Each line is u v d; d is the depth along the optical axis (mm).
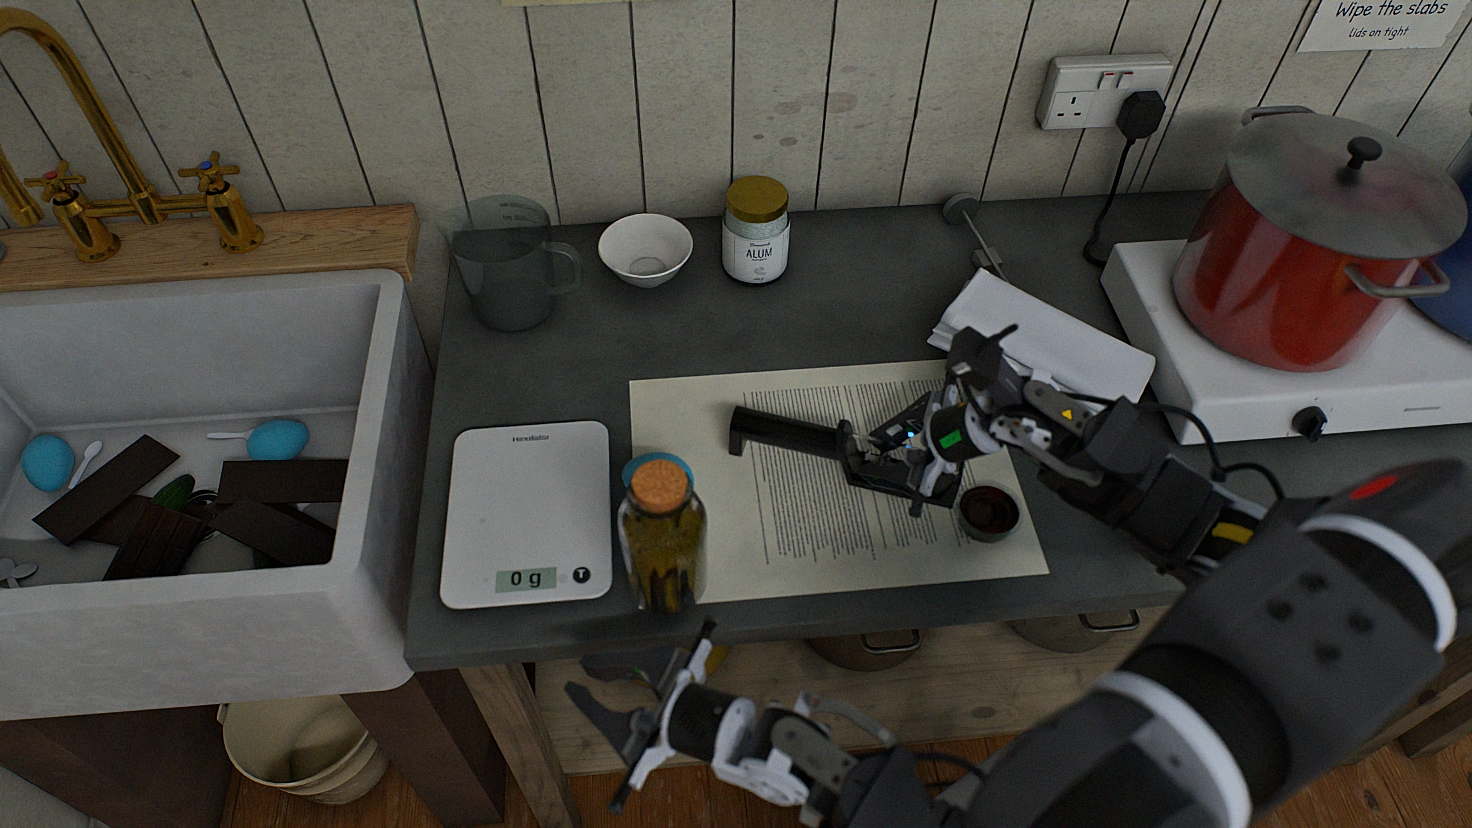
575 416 1110
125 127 1139
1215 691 511
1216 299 1042
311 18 1064
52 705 1074
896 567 990
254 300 1187
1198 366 1066
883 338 1190
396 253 1205
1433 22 1194
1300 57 1222
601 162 1248
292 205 1252
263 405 1336
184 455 1302
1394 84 1268
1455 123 1330
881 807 679
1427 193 946
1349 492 649
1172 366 1078
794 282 1250
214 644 993
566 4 1076
